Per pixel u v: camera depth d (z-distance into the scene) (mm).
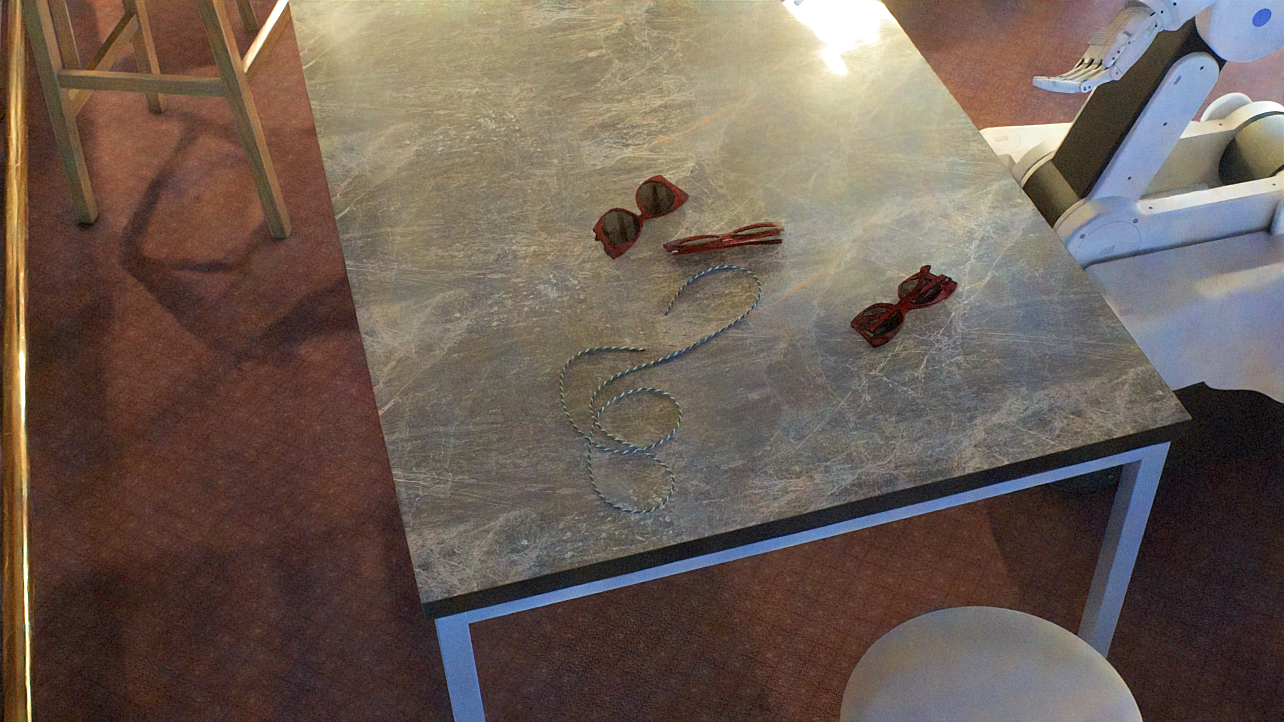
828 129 2093
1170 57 2250
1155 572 2448
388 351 1796
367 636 2386
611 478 1650
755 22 2289
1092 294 1847
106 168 3263
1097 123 2375
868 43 2244
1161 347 2333
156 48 3595
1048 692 1582
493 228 1954
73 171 3043
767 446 1679
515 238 1939
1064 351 1778
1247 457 2620
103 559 2499
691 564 1631
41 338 2883
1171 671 2312
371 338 1812
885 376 1753
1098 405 1715
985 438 1682
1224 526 2512
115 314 2928
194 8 3720
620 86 2175
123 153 3300
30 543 2259
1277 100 3373
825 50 2232
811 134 2086
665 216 1965
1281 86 3412
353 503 2580
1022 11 3645
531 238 1938
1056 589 2428
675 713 2278
